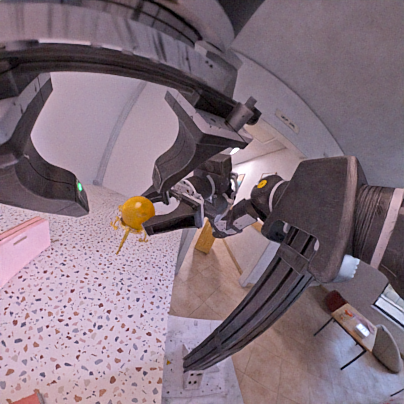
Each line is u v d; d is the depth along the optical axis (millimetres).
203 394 141
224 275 1612
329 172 114
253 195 288
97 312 139
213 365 195
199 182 204
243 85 920
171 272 378
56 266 148
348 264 83
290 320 1017
